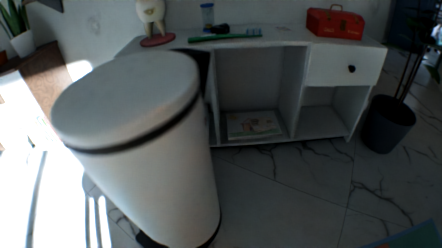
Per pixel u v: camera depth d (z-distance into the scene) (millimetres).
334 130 1058
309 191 871
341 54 700
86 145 284
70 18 867
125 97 322
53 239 711
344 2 832
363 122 1189
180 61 422
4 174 1028
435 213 600
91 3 831
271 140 1050
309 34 770
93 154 298
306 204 822
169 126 332
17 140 1051
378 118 871
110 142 285
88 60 1046
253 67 1083
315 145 1088
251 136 1063
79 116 296
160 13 717
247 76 1120
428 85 1508
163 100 315
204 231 656
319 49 693
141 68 406
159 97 318
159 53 475
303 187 893
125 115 290
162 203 429
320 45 682
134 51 756
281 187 909
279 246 694
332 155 1016
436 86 1487
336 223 724
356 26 684
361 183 850
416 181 772
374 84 783
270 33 787
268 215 808
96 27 921
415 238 551
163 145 340
